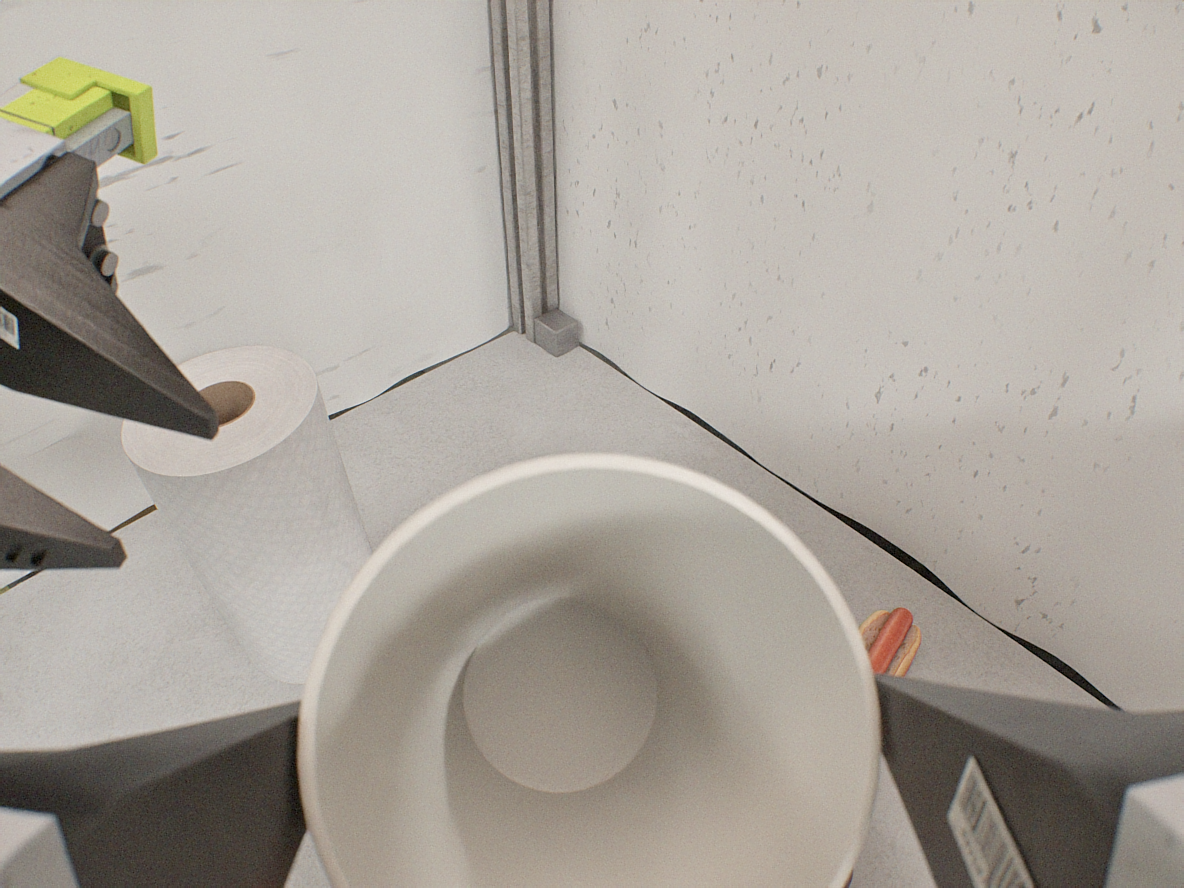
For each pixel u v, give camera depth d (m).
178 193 0.540
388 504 0.677
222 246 0.592
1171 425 0.400
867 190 0.495
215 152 0.547
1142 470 0.428
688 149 0.603
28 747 0.479
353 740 0.103
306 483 0.433
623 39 0.599
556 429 0.756
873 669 0.513
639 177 0.664
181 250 0.564
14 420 0.531
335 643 0.092
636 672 0.196
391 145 0.654
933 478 0.577
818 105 0.492
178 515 0.406
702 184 0.614
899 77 0.436
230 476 0.389
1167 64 0.317
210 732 0.079
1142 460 0.425
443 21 0.617
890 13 0.418
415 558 0.105
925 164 0.452
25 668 0.529
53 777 0.057
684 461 0.723
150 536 0.640
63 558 0.103
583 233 0.768
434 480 0.700
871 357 0.562
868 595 0.604
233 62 0.517
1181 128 0.325
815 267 0.562
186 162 0.533
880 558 0.633
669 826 0.141
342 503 0.479
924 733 0.083
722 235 0.627
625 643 0.197
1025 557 0.527
